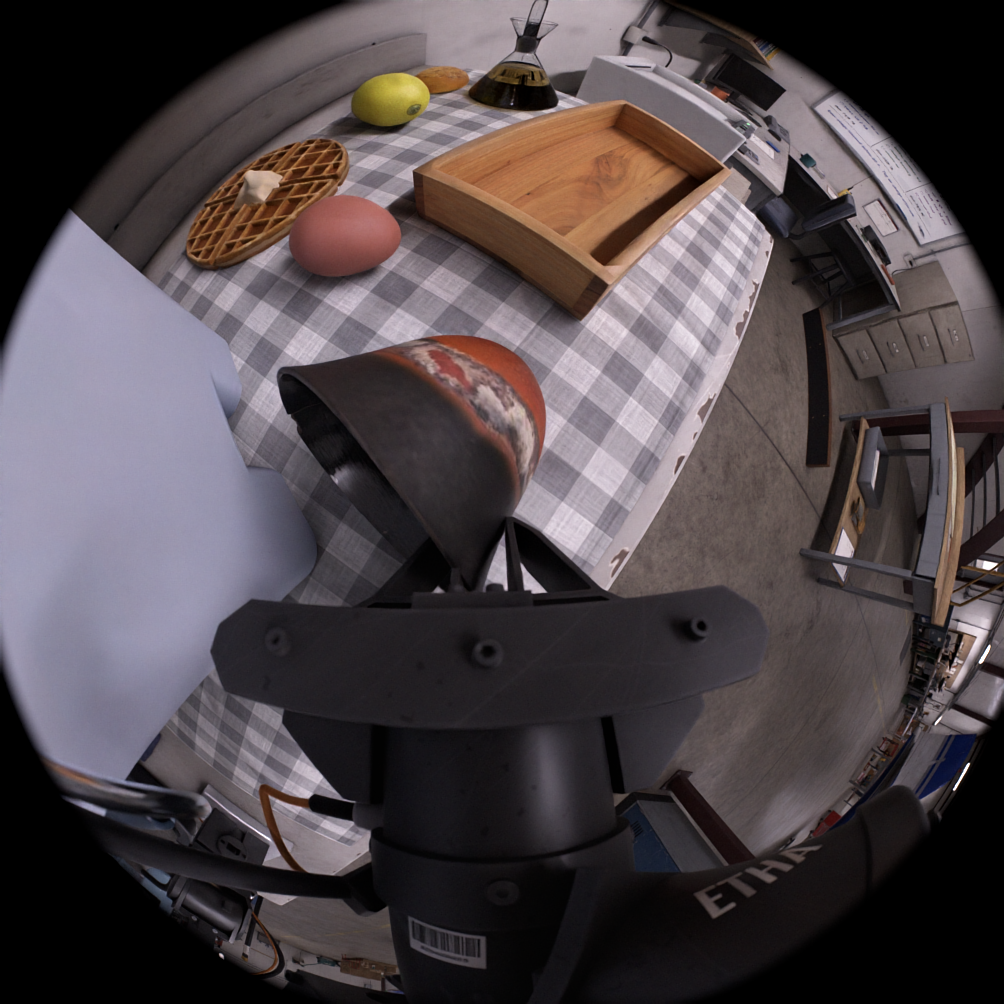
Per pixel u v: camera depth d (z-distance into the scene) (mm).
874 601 1728
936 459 587
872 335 1051
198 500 87
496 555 202
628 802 1306
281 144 136
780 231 795
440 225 174
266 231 142
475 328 191
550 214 180
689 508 1246
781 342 1303
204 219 123
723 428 1253
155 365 74
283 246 161
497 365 117
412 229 178
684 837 976
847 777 2821
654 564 1236
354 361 94
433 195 145
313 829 194
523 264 174
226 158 104
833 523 1458
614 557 216
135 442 58
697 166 179
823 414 1238
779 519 1348
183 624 57
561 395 202
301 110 115
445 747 51
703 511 1258
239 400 169
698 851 852
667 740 62
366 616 53
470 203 140
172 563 62
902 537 1831
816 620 1497
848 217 412
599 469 209
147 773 142
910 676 3108
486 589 63
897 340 860
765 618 1383
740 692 1406
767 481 1317
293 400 123
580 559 211
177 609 57
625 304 204
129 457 54
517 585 84
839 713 1838
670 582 1255
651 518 219
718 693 1371
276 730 185
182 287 144
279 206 140
